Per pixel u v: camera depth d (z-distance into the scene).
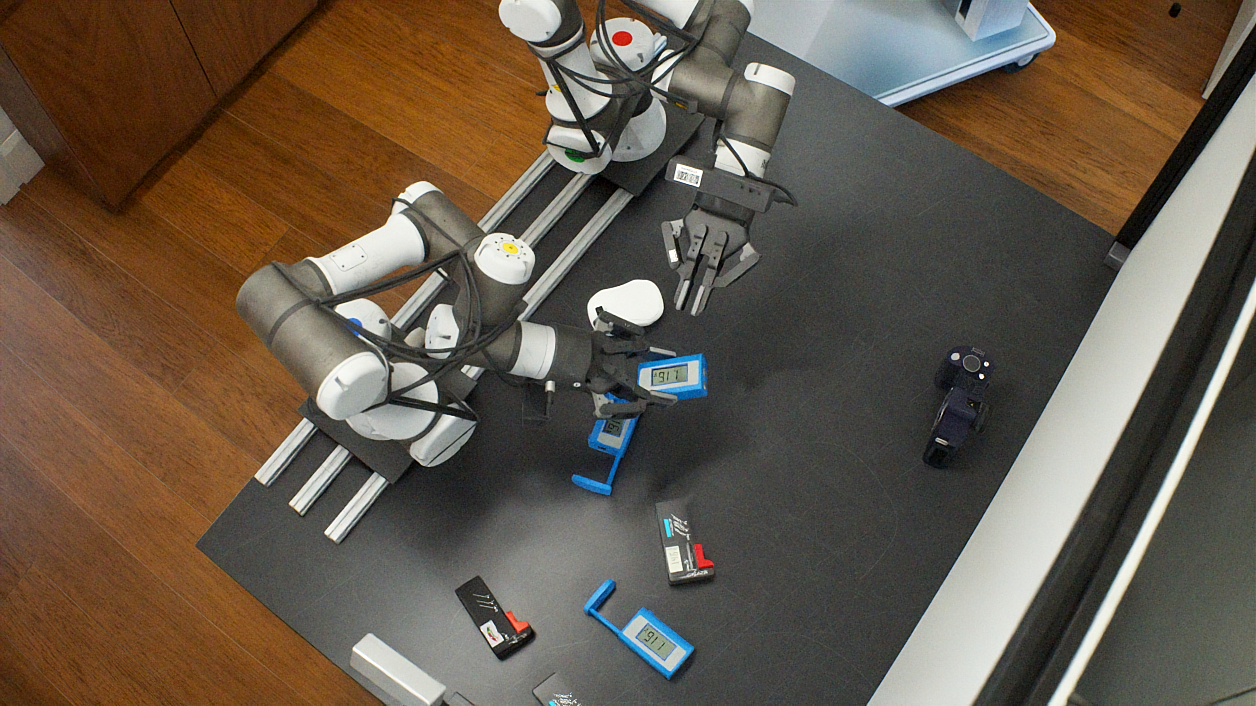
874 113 1.730
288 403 2.379
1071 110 2.731
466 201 2.608
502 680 1.345
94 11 2.120
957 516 1.435
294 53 2.828
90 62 2.187
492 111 2.728
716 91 1.286
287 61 2.816
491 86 2.764
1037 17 2.626
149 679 2.104
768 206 1.246
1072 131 2.700
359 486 1.459
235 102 2.758
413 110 2.733
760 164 1.298
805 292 1.585
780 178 1.673
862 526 1.431
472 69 2.790
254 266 2.535
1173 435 0.568
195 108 2.571
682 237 1.627
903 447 1.479
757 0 2.640
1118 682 0.979
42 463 2.313
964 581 1.178
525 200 1.658
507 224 1.640
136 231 2.585
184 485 2.293
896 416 1.499
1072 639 0.520
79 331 2.462
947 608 1.172
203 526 2.252
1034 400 1.508
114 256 2.554
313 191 2.627
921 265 1.605
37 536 2.237
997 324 1.561
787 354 1.542
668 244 1.337
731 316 1.569
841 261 1.608
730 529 1.431
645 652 1.336
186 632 2.150
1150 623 0.992
